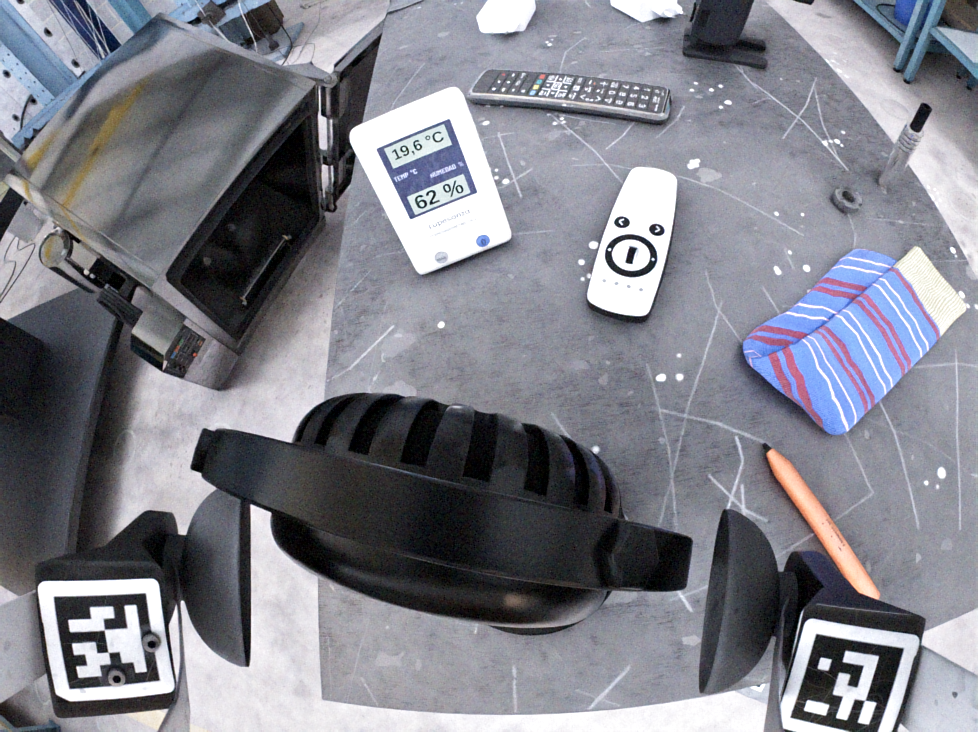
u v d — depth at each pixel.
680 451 0.267
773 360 0.244
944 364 0.236
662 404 0.282
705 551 0.239
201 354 1.047
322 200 1.290
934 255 0.268
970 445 0.209
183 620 1.015
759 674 0.199
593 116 0.404
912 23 1.047
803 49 0.397
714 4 0.348
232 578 0.065
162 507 1.183
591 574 0.059
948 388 0.229
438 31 0.549
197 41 0.738
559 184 0.375
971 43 0.880
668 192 0.323
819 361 0.237
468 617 0.071
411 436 0.082
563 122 0.408
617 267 0.305
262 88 0.765
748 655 0.063
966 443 0.210
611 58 0.442
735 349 0.284
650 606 0.233
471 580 0.070
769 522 0.235
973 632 0.567
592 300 0.304
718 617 0.092
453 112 0.272
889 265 0.269
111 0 1.762
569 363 0.308
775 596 0.068
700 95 0.390
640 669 0.219
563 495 0.081
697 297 0.305
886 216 0.292
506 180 0.390
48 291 1.981
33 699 0.967
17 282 2.238
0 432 1.254
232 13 1.842
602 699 0.216
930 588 0.184
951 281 0.256
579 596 0.080
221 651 0.065
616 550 0.059
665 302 0.310
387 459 0.078
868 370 0.240
